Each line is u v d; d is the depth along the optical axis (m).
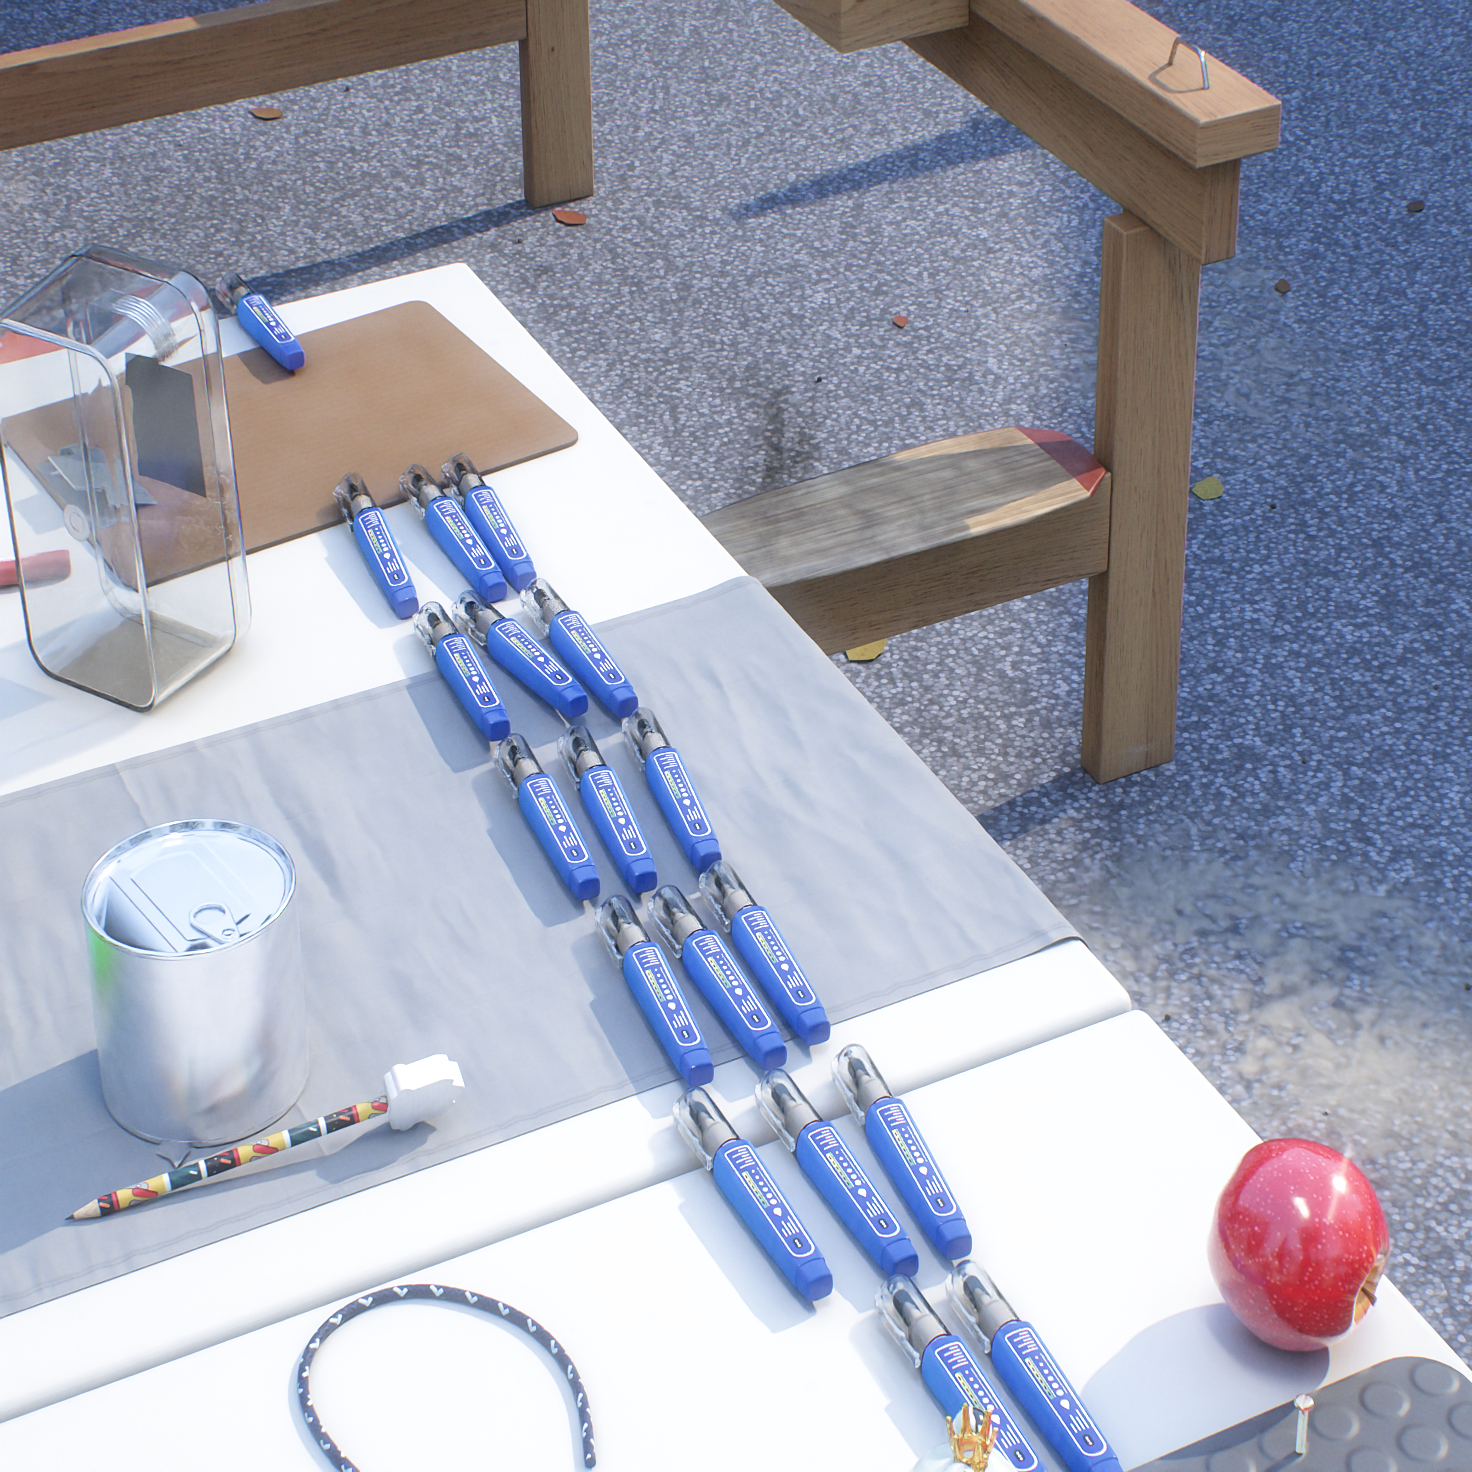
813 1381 1.398
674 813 1.716
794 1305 1.437
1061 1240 1.469
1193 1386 1.393
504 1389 1.397
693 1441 1.371
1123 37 2.985
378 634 1.900
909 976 1.627
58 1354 1.418
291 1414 1.386
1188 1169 1.507
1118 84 2.934
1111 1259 1.458
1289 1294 1.366
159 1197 1.499
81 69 3.980
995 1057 1.587
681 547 1.977
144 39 4.004
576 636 1.856
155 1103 1.519
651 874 1.674
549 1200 1.497
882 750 1.788
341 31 4.119
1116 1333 1.420
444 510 1.978
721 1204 1.492
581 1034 1.593
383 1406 1.390
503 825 1.739
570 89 4.300
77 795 1.767
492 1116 1.543
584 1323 1.429
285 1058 1.536
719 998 1.589
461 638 1.855
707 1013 1.605
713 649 1.880
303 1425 1.381
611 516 2.009
